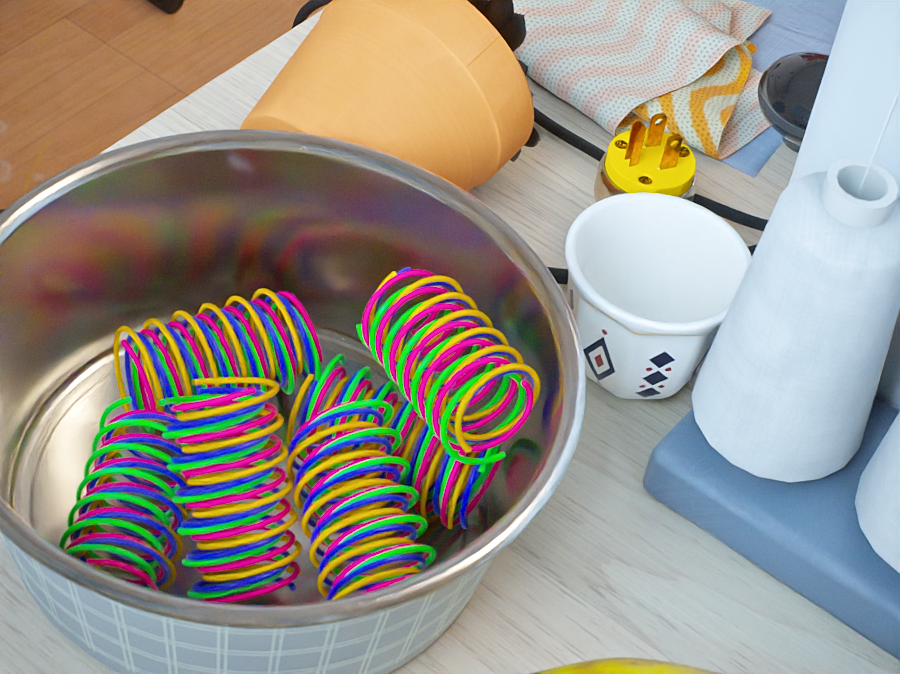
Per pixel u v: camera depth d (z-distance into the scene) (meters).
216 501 0.546
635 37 0.771
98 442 0.615
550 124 0.748
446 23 0.654
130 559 0.574
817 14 0.834
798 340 0.550
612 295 0.669
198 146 0.612
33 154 1.803
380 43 0.651
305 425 0.564
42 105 1.854
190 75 1.910
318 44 0.661
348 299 0.650
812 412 0.567
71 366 0.631
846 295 0.535
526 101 0.674
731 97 0.769
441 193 0.609
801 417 0.569
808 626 0.599
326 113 0.641
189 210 0.626
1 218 0.576
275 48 0.772
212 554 0.543
